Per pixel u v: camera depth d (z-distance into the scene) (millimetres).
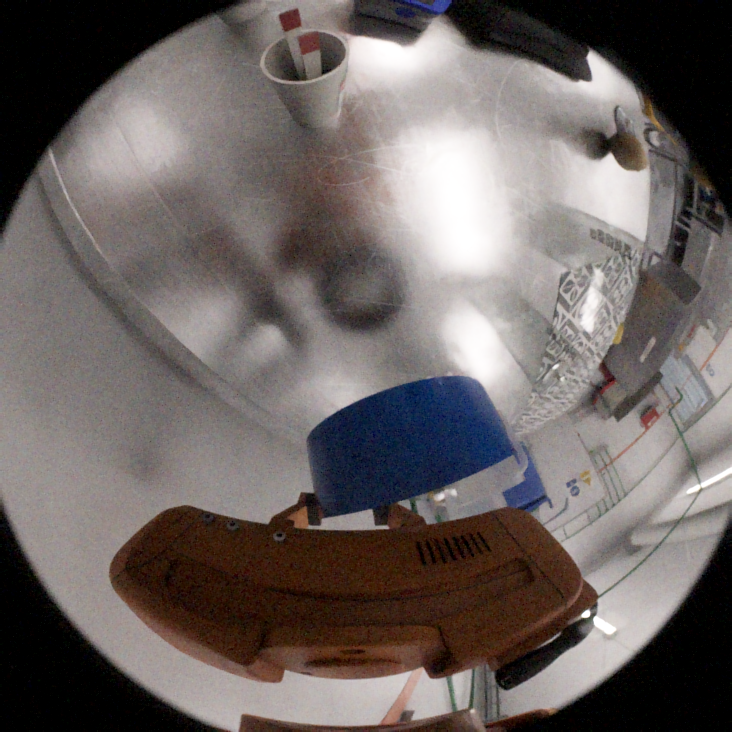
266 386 169
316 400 246
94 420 63
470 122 80
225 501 145
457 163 108
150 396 115
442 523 90
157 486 94
